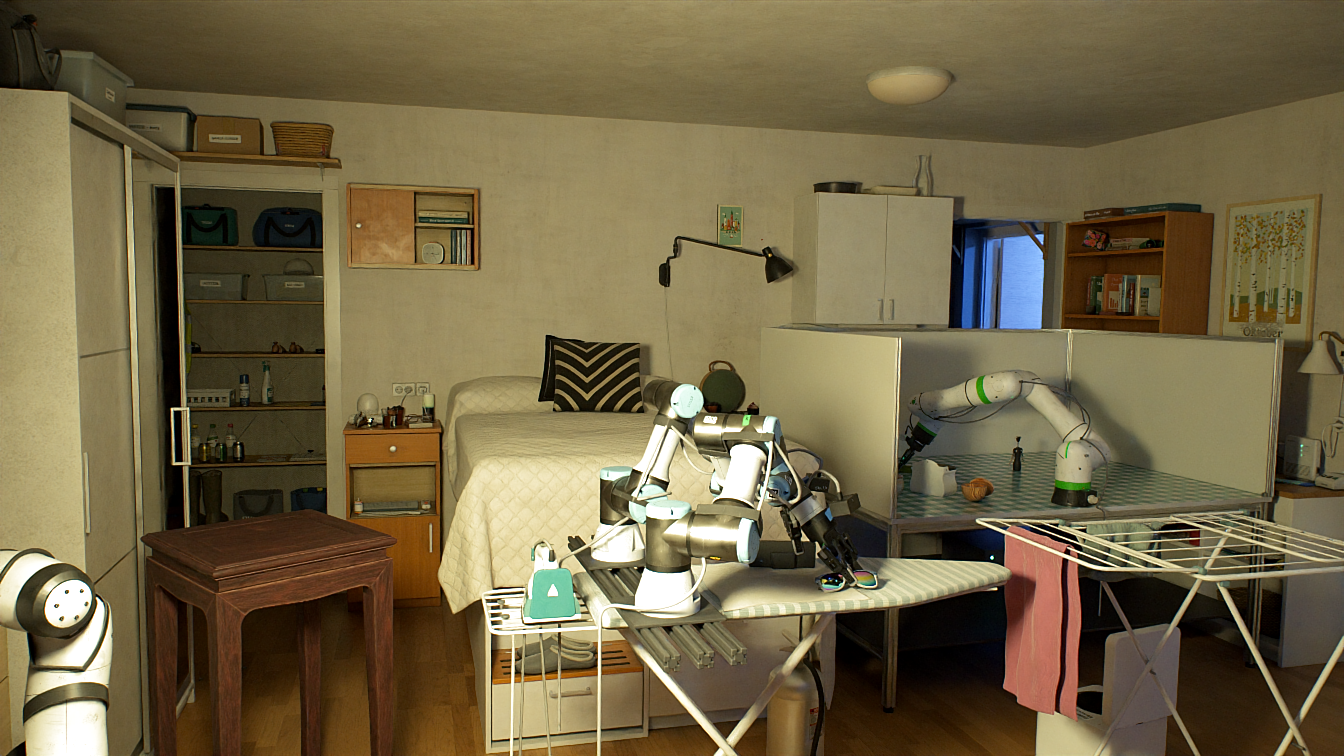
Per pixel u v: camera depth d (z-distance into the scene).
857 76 4.174
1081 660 4.250
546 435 3.698
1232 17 3.253
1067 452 3.867
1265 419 4.151
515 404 4.667
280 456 6.152
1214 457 4.406
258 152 4.616
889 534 3.638
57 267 2.403
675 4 3.195
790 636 3.054
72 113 2.416
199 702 3.685
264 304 6.175
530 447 3.431
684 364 5.442
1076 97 4.532
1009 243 7.281
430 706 3.678
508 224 5.128
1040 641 2.428
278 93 4.692
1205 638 4.556
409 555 4.770
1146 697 2.912
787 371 4.475
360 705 3.678
